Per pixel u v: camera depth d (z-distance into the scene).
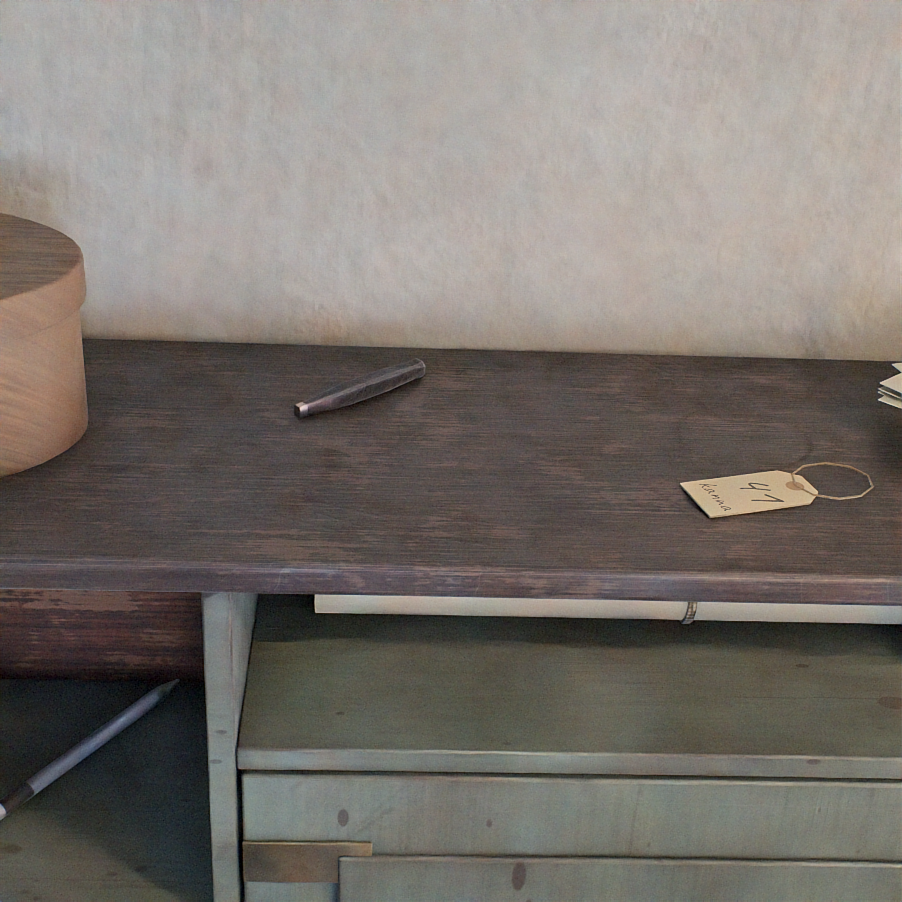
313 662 0.681
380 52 0.679
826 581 0.577
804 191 0.718
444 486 0.623
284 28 0.672
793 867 0.663
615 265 0.733
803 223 0.726
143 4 0.665
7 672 0.821
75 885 0.691
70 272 0.603
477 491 0.620
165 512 0.594
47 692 0.814
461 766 0.635
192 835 0.723
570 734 0.644
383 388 0.694
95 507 0.595
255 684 0.665
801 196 0.719
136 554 0.566
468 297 0.739
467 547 0.582
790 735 0.651
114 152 0.697
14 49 0.673
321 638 0.697
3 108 0.686
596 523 0.602
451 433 0.665
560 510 0.610
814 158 0.710
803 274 0.739
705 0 0.673
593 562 0.576
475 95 0.690
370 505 0.606
